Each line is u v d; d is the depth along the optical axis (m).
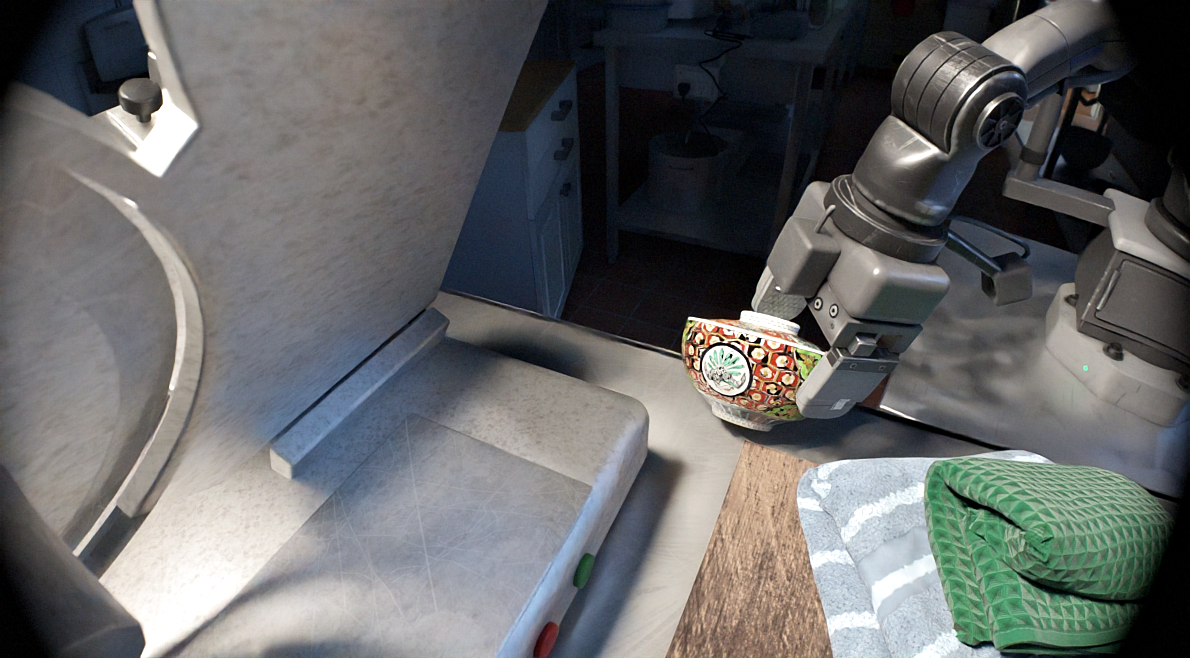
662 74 1.805
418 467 0.292
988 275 0.306
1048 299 0.699
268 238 0.166
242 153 0.132
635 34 1.718
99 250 0.120
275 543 0.261
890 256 0.273
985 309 0.687
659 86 1.834
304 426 0.290
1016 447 0.506
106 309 0.132
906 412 0.553
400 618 0.228
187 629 0.224
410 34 0.159
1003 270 0.301
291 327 0.218
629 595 0.311
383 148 0.190
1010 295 0.305
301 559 0.250
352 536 0.260
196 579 0.244
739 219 2.170
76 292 0.119
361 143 0.176
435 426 0.315
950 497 0.294
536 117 1.488
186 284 0.154
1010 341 0.634
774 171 2.545
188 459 0.200
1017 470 0.276
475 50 0.198
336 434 0.311
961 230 0.857
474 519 0.266
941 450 0.381
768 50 1.561
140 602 0.233
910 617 0.250
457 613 0.229
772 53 1.560
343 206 0.193
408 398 0.340
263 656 0.213
